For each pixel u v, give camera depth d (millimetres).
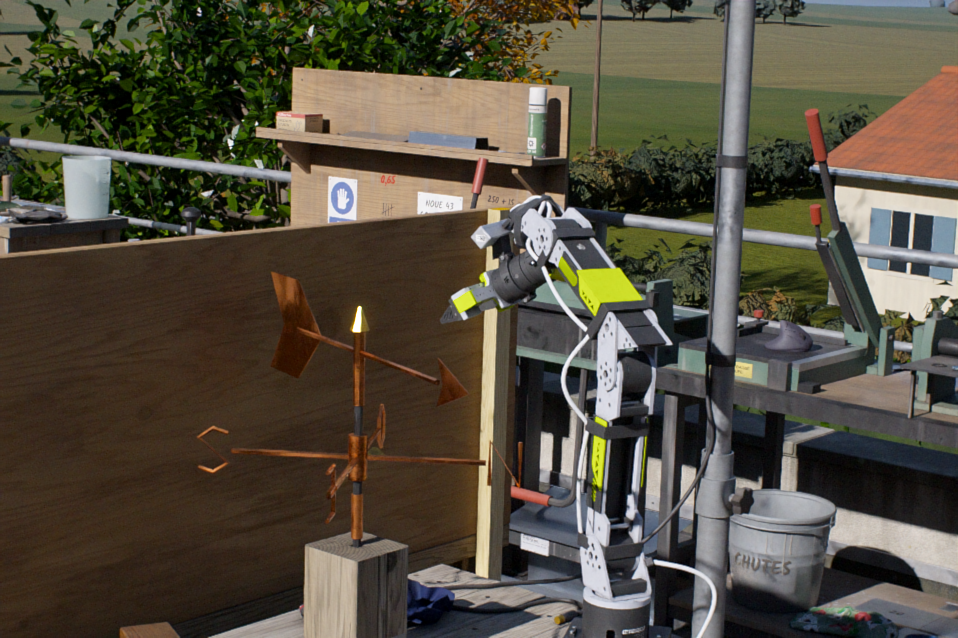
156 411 2510
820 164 4324
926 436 4136
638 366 2433
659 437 5600
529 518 5358
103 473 2454
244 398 2632
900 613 4647
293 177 6447
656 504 5625
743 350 4565
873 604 4712
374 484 2870
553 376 6097
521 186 5753
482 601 2705
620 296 2466
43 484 2381
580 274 2486
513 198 5781
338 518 2818
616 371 2422
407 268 2859
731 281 2777
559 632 2582
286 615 2616
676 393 4629
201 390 2567
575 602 2696
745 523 4599
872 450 5203
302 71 6357
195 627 2623
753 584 4624
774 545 4571
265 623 2580
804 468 5265
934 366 4127
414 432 2926
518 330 4983
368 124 6172
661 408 5657
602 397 2460
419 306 2893
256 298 2623
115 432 2460
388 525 2909
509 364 3087
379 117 6134
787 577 4591
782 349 4564
